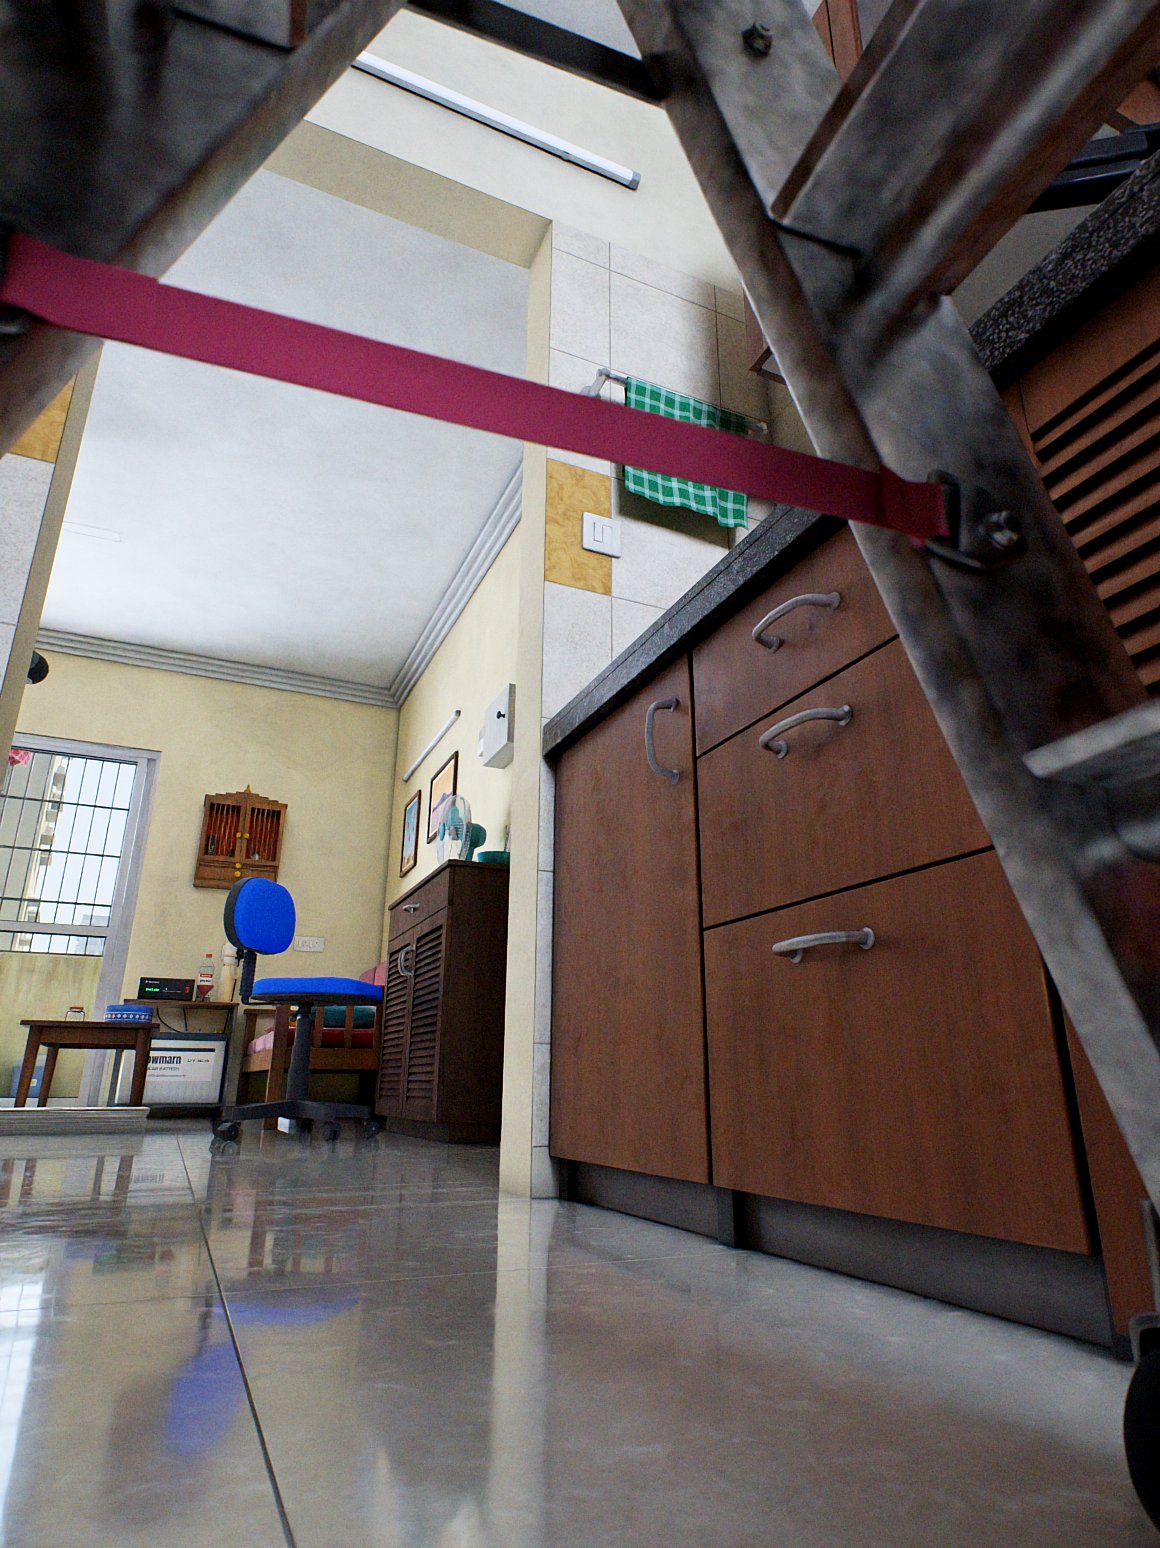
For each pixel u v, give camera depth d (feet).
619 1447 1.481
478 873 10.094
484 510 14.027
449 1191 5.039
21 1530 1.199
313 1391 1.746
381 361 0.952
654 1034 3.938
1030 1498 1.303
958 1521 1.233
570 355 6.658
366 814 19.605
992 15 1.013
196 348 0.882
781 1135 3.046
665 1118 3.755
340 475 13.233
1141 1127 1.076
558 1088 4.809
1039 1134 2.159
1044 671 1.176
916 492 1.173
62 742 17.614
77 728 17.717
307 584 16.120
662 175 7.761
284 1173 6.026
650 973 4.048
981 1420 1.607
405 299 10.264
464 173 6.786
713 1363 1.931
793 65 1.407
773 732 3.163
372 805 19.721
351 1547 1.158
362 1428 1.559
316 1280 2.736
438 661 17.636
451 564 15.485
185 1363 1.919
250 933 10.558
